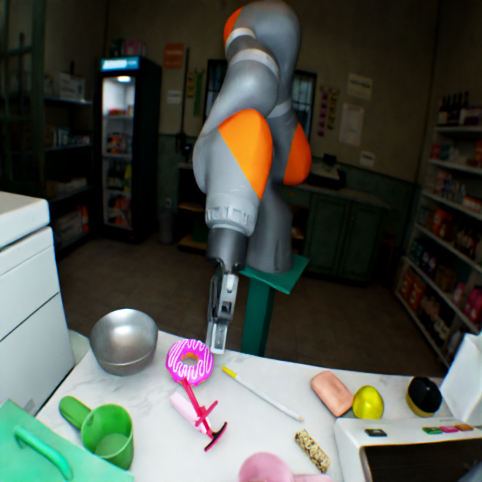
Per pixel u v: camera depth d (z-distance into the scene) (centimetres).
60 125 257.8
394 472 23.2
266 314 109.0
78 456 19.8
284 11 53.3
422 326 206.6
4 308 32.8
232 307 36.7
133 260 277.0
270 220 93.9
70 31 235.5
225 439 37.4
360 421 36.8
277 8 53.3
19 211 35.1
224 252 40.5
